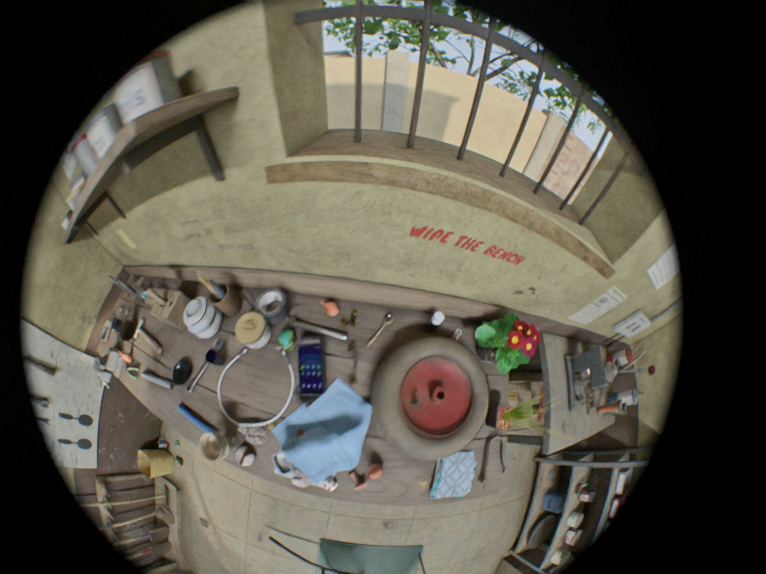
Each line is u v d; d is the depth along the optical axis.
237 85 0.112
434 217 0.320
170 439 0.989
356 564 0.535
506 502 0.748
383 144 0.287
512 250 0.323
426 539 0.704
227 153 0.229
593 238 0.226
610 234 0.168
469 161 0.283
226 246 0.490
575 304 0.374
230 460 0.386
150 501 0.535
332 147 0.271
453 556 0.559
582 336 0.520
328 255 0.481
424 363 0.475
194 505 0.727
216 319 0.548
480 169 0.264
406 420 0.397
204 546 0.499
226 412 0.454
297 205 0.348
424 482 0.370
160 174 0.231
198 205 0.341
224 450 0.330
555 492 0.524
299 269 0.556
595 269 0.228
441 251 0.394
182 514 0.634
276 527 0.767
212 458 0.310
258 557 0.572
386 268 0.489
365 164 0.252
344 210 0.349
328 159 0.251
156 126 0.061
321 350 0.508
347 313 0.605
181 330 0.573
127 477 0.428
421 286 0.527
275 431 0.437
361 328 0.582
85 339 0.401
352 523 0.822
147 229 0.405
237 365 0.523
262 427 0.437
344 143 0.287
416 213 0.323
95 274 0.454
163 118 0.059
